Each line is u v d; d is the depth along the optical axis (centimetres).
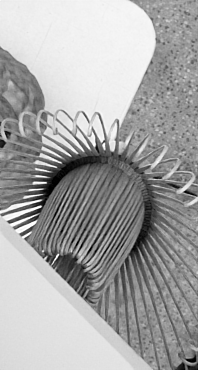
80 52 53.0
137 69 54.1
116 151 16.2
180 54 130.7
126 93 54.1
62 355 7.5
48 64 52.6
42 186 17.3
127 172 17.5
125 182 16.5
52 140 15.0
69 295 8.7
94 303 11.6
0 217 9.1
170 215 15.9
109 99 53.9
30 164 15.9
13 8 51.6
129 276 16.9
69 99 53.2
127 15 53.5
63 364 7.4
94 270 11.4
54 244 11.5
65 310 8.3
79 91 53.3
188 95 131.9
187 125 132.5
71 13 52.5
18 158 42.4
